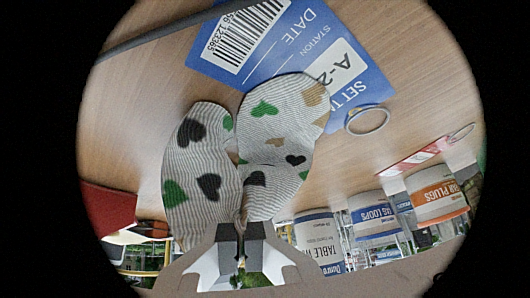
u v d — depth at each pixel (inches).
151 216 12.89
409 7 2.72
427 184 11.44
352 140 6.73
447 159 11.03
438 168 11.44
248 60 3.34
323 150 7.11
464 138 8.37
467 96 5.18
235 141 5.71
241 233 3.13
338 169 9.20
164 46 2.85
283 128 5.24
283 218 20.69
